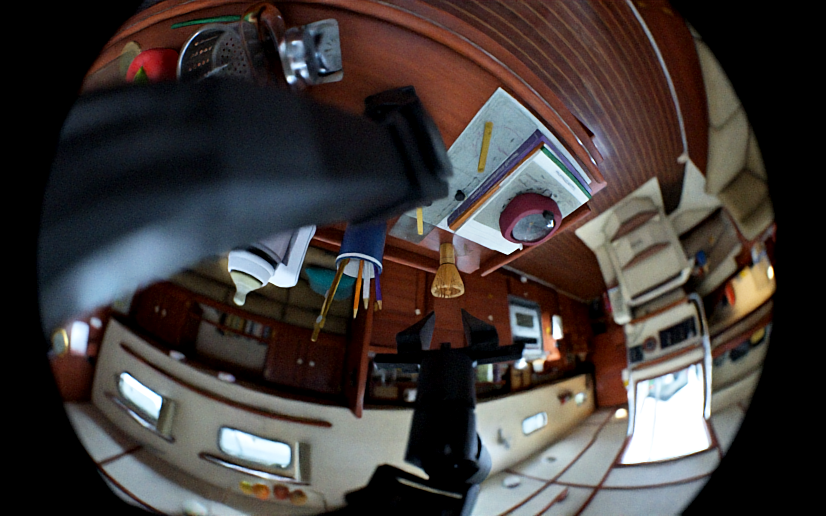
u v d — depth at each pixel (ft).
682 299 2.224
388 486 0.300
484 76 0.483
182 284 3.425
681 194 2.086
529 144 0.639
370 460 2.927
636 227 3.086
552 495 1.759
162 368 1.852
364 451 3.015
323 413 3.198
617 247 3.899
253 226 0.165
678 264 2.111
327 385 4.358
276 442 2.373
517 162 0.708
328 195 0.211
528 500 1.885
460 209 1.029
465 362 0.599
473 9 1.138
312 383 4.221
